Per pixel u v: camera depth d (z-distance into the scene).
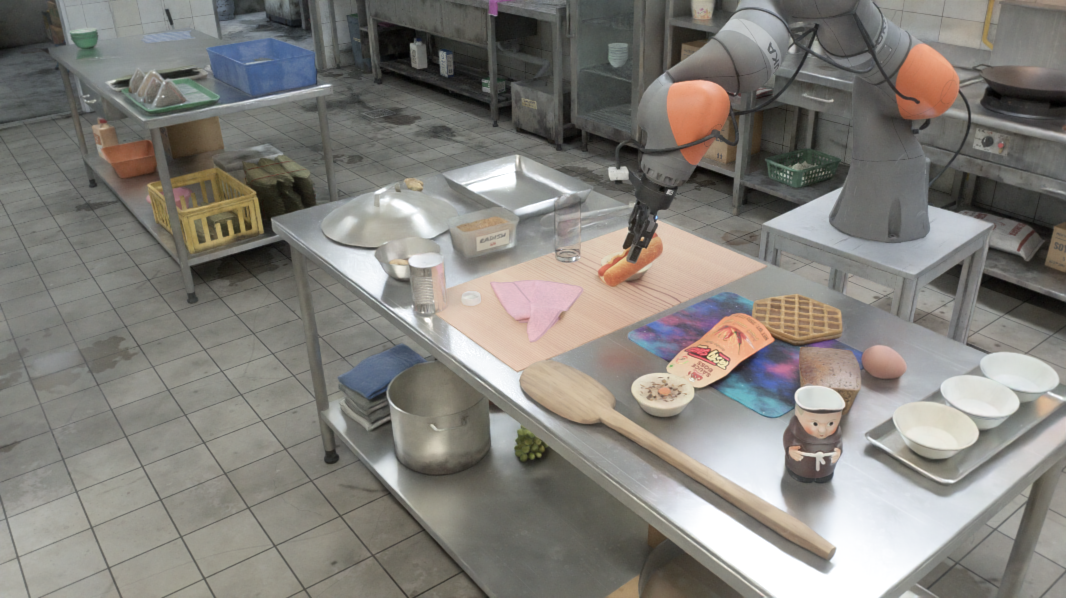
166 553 2.356
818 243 2.057
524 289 1.912
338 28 7.627
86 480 2.643
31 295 3.803
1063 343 3.215
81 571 2.298
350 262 2.073
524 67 6.498
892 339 1.688
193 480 2.635
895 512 1.251
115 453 2.763
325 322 3.513
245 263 4.045
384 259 2.016
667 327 1.749
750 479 1.328
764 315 1.746
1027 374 1.515
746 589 1.159
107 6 6.449
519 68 6.553
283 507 2.517
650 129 1.634
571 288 1.911
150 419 2.930
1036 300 3.523
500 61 6.726
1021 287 3.630
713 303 1.835
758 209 4.479
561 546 2.073
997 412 1.430
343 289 3.776
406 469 2.348
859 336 1.702
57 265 4.084
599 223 2.248
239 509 2.513
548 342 1.708
